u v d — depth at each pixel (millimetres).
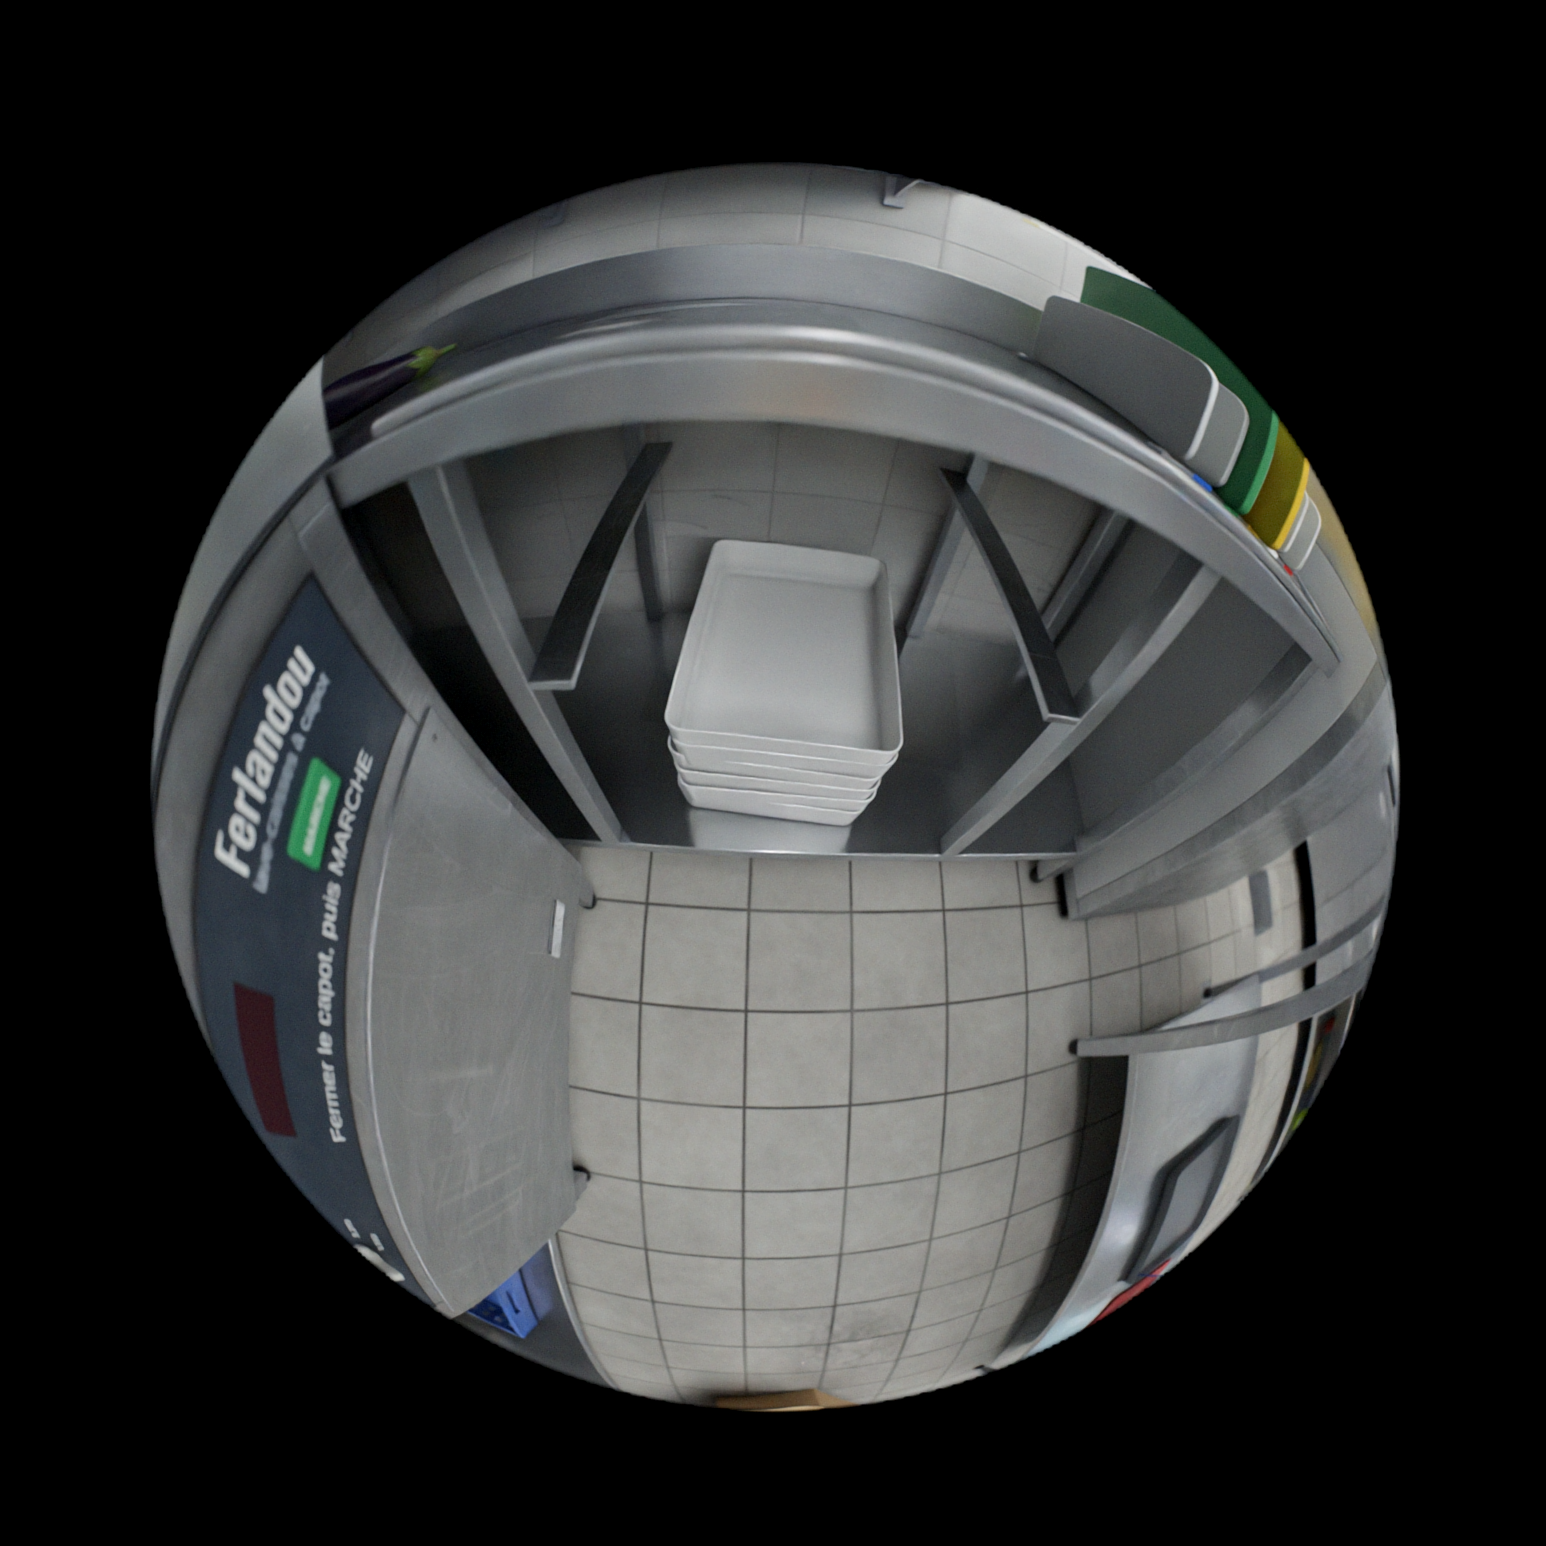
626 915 905
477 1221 228
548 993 583
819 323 210
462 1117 295
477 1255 186
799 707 679
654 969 863
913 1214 640
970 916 949
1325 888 753
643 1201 632
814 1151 717
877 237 245
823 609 771
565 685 392
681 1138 713
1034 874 974
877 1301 504
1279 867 1051
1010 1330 331
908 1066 805
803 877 967
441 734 344
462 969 366
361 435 149
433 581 843
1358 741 168
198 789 71
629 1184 649
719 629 735
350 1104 148
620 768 821
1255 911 966
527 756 818
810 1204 657
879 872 981
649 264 291
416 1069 250
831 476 710
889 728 638
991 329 371
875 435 623
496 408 140
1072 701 425
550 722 452
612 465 670
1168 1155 447
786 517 799
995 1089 777
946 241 220
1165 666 612
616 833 741
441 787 349
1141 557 623
